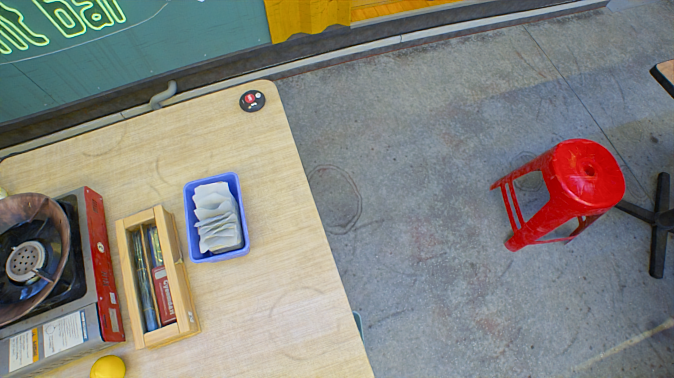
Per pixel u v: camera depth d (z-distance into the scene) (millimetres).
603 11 2209
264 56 1776
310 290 743
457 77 1935
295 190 836
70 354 604
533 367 1336
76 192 736
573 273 1490
